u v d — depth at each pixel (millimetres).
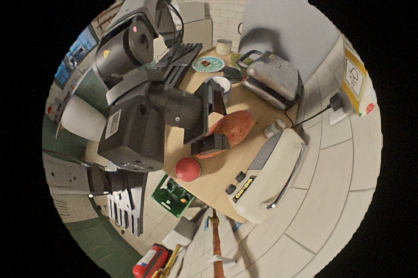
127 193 212
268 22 201
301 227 86
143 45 71
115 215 199
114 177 187
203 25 627
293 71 279
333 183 78
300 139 179
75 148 758
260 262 82
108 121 65
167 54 396
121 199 204
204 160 299
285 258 54
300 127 290
